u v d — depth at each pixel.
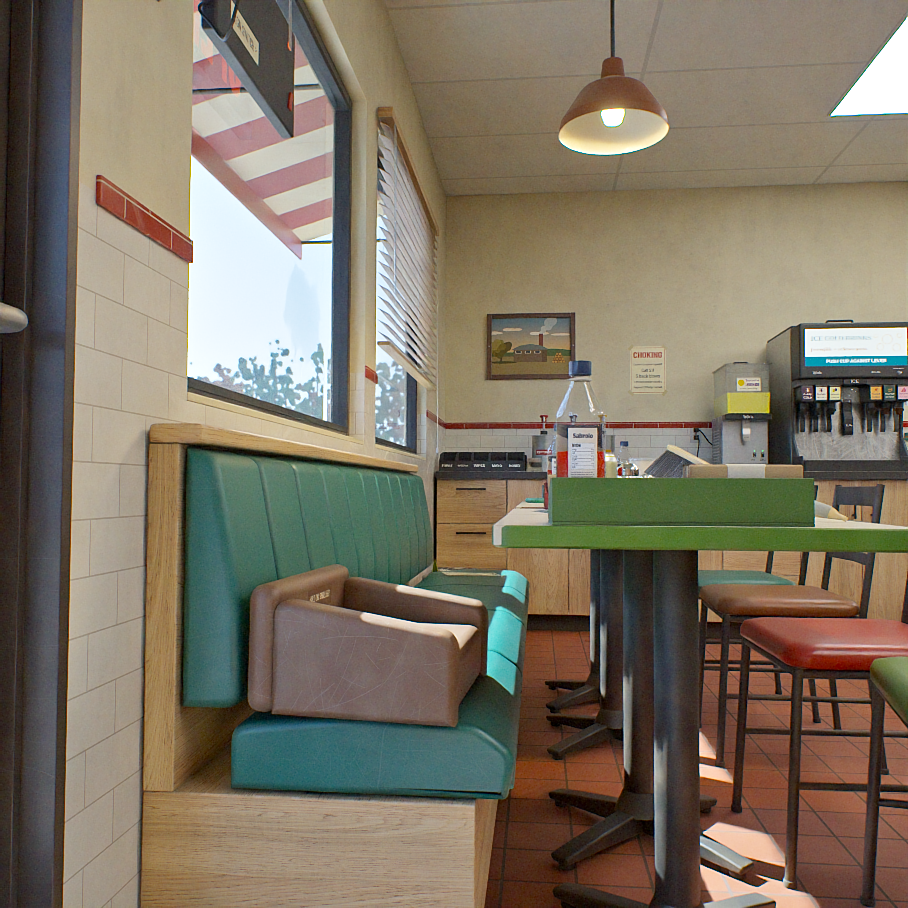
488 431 5.322
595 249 5.297
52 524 1.037
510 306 5.339
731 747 2.598
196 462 1.262
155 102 1.300
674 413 5.205
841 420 4.591
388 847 1.202
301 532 1.628
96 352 1.126
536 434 5.289
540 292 5.322
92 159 1.116
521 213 5.355
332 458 2.060
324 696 1.203
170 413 1.353
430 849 1.196
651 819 1.874
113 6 1.171
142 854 1.240
